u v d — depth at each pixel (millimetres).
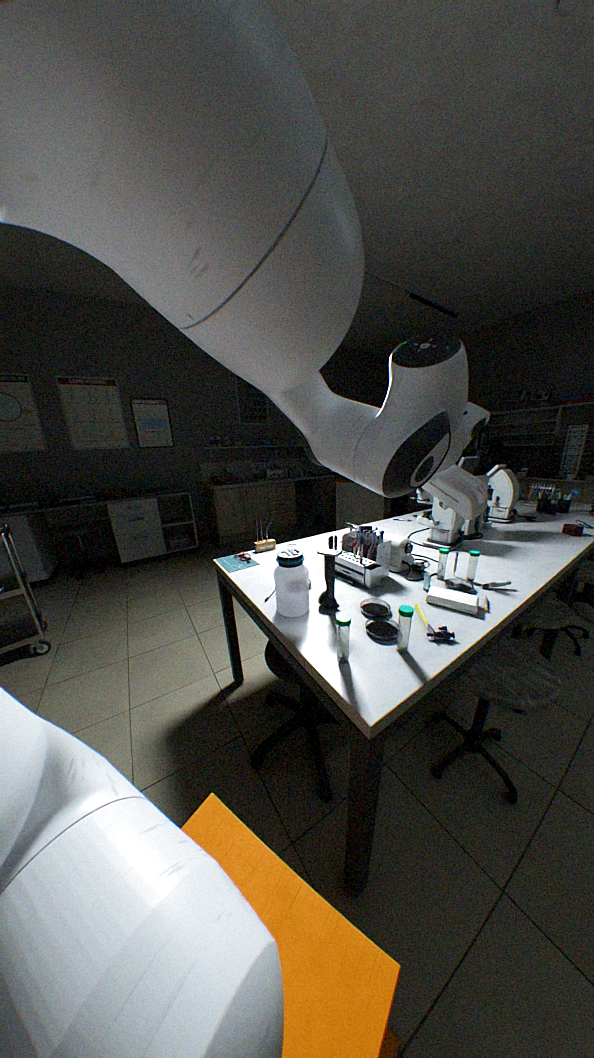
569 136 1365
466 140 1439
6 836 75
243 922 112
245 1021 83
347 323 146
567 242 2236
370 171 1656
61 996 78
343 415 326
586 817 836
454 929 641
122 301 2994
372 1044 224
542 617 1124
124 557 3164
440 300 3302
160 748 1161
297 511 5110
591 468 3347
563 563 1068
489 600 835
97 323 2945
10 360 2635
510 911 660
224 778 1041
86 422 3122
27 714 106
